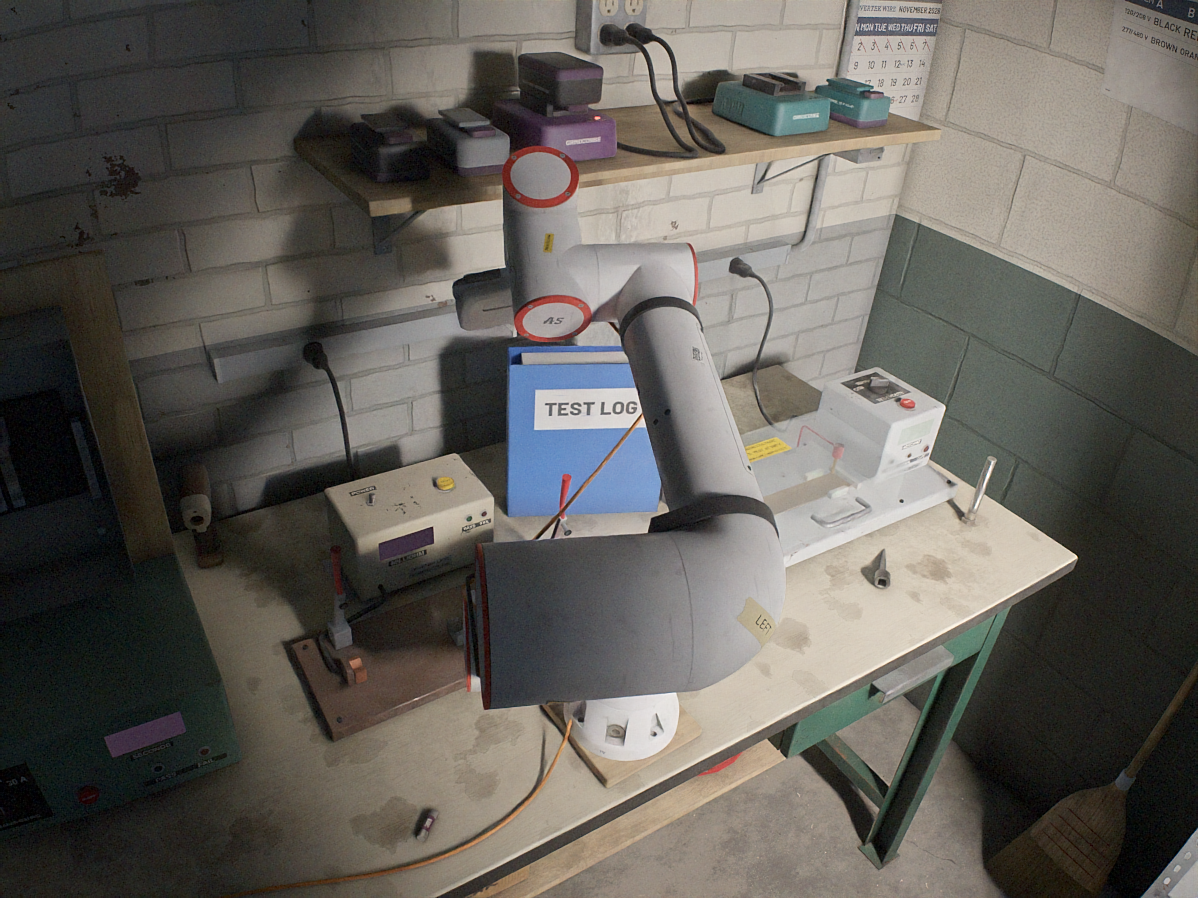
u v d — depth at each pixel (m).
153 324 1.277
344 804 1.042
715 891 1.908
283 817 1.022
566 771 1.095
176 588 1.113
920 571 1.444
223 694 1.013
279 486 1.526
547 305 0.863
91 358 0.991
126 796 1.010
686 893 1.902
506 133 1.249
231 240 1.275
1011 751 2.112
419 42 1.273
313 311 1.396
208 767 1.056
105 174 1.141
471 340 1.581
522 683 0.587
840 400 1.606
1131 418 1.657
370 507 1.309
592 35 1.357
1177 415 1.569
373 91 1.274
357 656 1.182
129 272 1.222
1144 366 1.607
